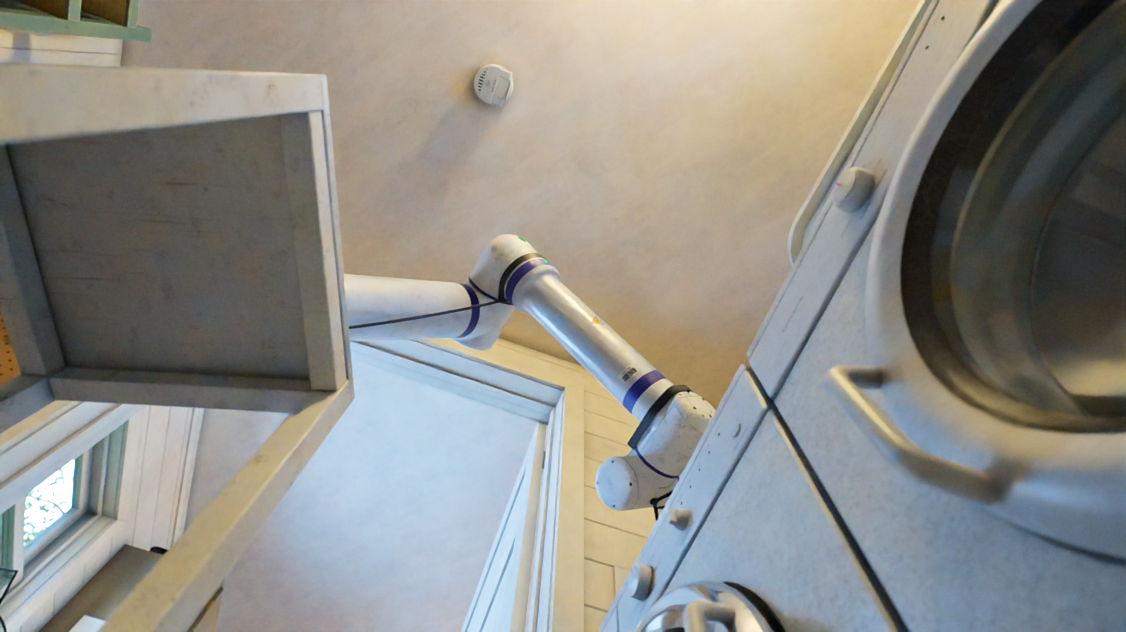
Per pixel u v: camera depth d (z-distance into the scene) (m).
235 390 0.748
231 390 0.748
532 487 1.847
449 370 2.140
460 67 2.026
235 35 2.007
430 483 2.847
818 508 0.578
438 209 2.199
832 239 0.728
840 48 1.974
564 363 2.375
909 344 0.470
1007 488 0.341
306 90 0.616
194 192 0.696
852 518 0.526
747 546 0.679
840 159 1.010
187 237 0.716
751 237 2.206
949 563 0.414
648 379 1.141
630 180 2.144
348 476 2.845
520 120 2.082
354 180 2.170
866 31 1.953
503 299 1.378
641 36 1.977
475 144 2.114
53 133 0.321
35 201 0.705
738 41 1.975
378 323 1.106
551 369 2.287
